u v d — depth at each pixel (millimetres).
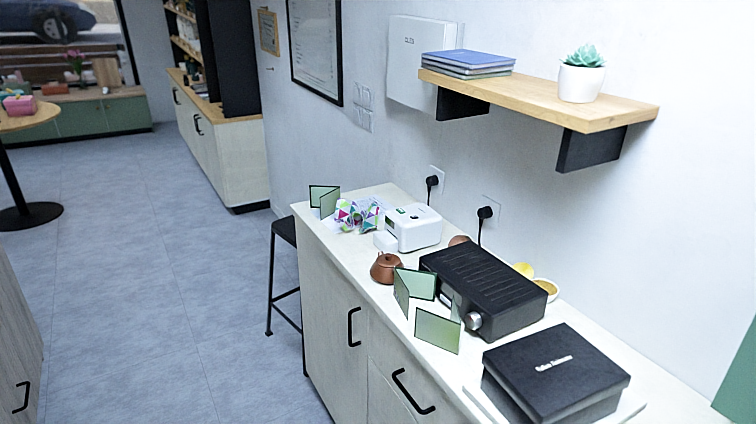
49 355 2232
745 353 841
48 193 3781
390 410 1288
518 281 1127
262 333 2371
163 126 5396
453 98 1207
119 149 4701
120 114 4932
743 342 840
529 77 1115
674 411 908
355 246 1420
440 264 1188
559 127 1098
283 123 2909
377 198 1721
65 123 4730
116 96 4837
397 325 1107
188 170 4251
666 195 917
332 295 1507
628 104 895
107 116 4882
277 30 2619
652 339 1013
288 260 2965
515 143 1231
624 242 1017
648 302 1001
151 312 2507
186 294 2646
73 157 4485
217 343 2306
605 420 865
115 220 3401
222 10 2881
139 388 2061
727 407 890
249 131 3273
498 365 851
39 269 2850
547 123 1126
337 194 1599
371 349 1312
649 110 876
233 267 2888
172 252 3032
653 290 985
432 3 1402
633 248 1002
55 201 3657
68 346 2284
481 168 1370
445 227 1534
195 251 3046
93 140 4923
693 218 883
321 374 1833
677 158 884
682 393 947
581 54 877
